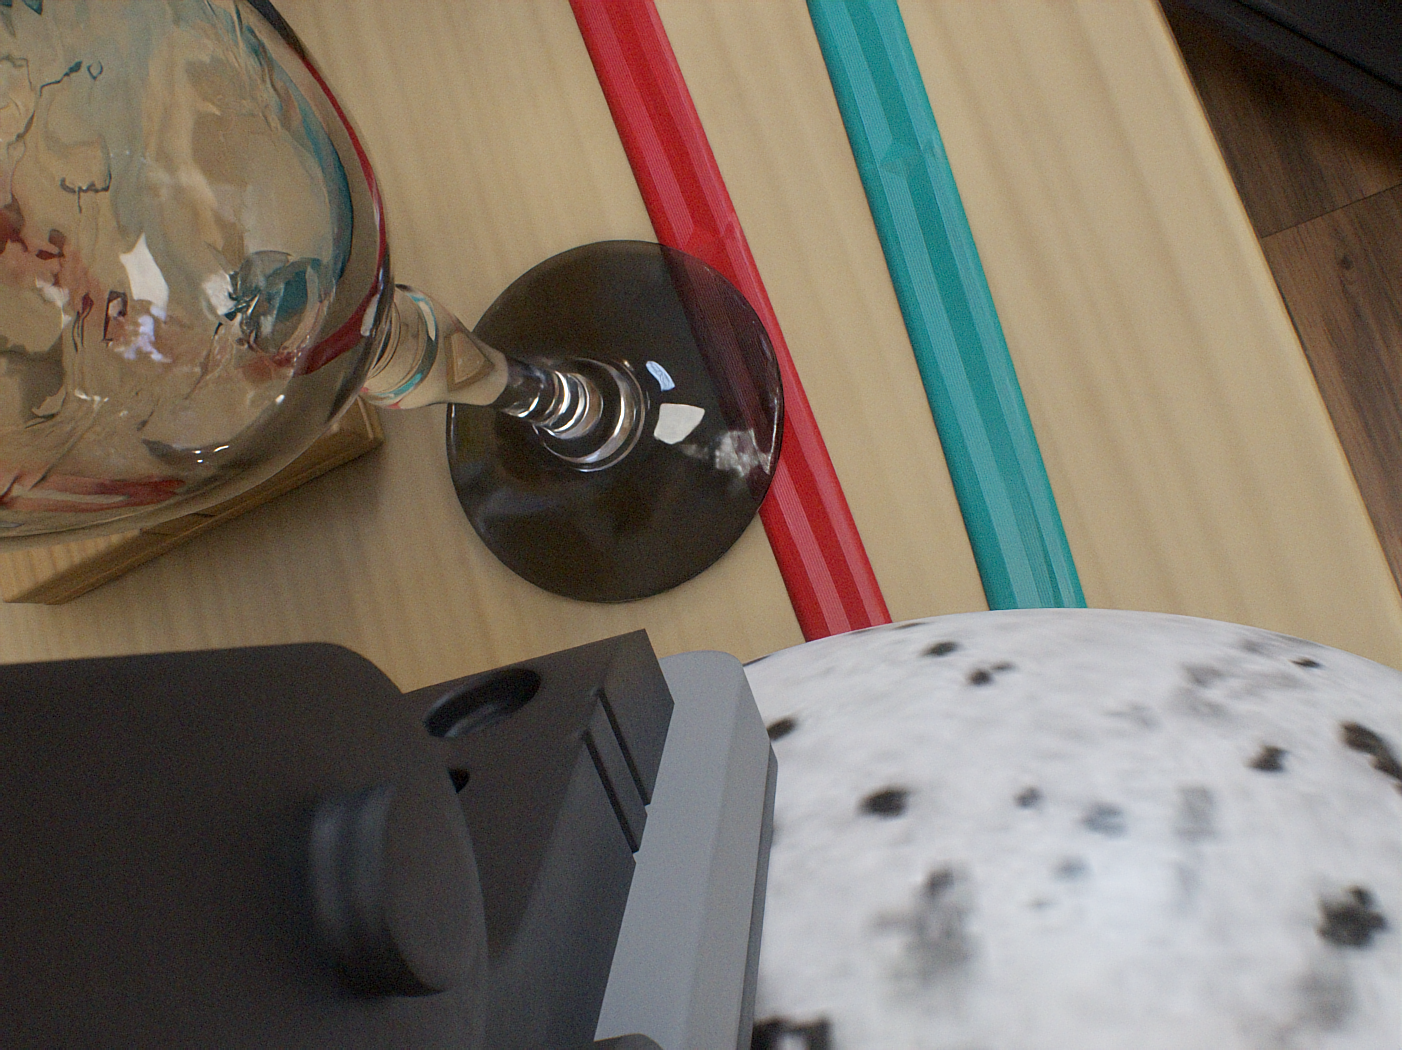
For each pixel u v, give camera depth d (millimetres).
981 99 251
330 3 300
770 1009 70
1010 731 81
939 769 79
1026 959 68
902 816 77
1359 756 79
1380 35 810
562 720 67
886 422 253
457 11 289
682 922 61
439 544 281
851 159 259
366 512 287
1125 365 240
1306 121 961
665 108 271
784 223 262
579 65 279
